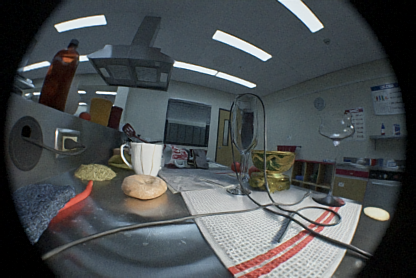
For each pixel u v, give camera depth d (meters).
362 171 0.856
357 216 0.090
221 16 1.226
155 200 0.200
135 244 0.088
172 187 0.268
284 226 0.129
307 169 2.017
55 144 0.164
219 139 3.805
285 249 0.085
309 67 1.825
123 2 0.809
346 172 1.100
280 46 1.573
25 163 0.070
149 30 1.189
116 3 0.783
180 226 0.137
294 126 2.706
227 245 0.103
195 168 0.559
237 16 1.186
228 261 0.080
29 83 0.691
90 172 0.223
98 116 0.609
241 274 0.064
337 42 0.914
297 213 0.145
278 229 0.124
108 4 0.745
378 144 0.836
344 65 1.263
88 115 0.382
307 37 1.154
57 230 0.052
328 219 0.117
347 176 1.081
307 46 1.333
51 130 0.147
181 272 0.067
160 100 3.223
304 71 2.011
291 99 2.786
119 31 1.343
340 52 1.056
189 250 0.096
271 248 0.092
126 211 0.144
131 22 1.220
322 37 1.004
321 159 1.976
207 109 3.735
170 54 2.178
